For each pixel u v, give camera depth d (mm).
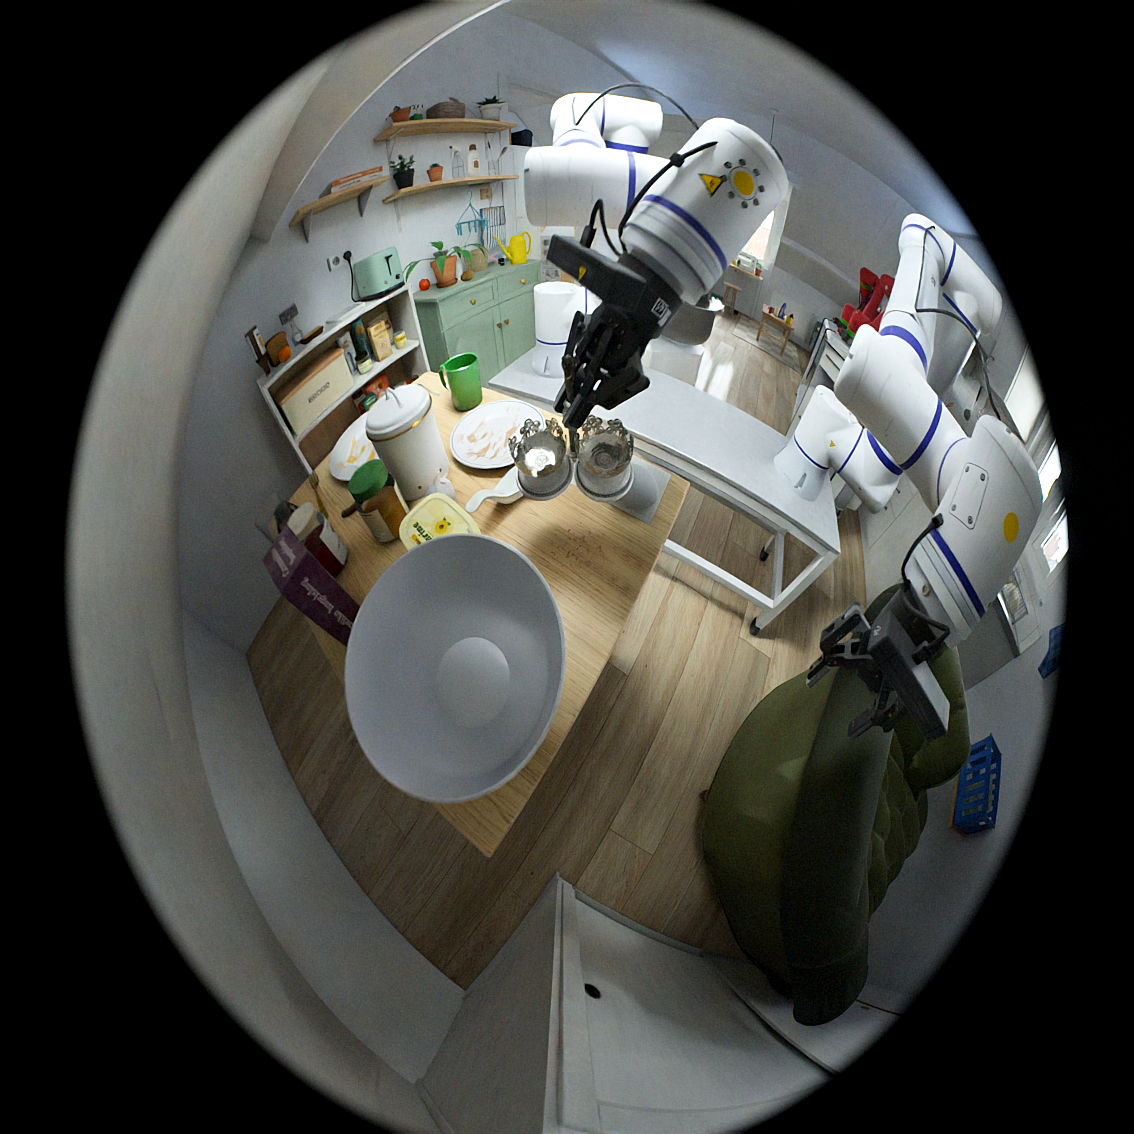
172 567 374
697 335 1670
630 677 1095
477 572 352
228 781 431
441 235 1080
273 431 876
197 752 319
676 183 128
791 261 2458
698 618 1204
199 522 622
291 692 986
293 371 835
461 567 347
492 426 576
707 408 937
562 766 949
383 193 660
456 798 202
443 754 283
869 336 149
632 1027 206
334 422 1174
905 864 367
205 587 719
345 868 678
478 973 556
